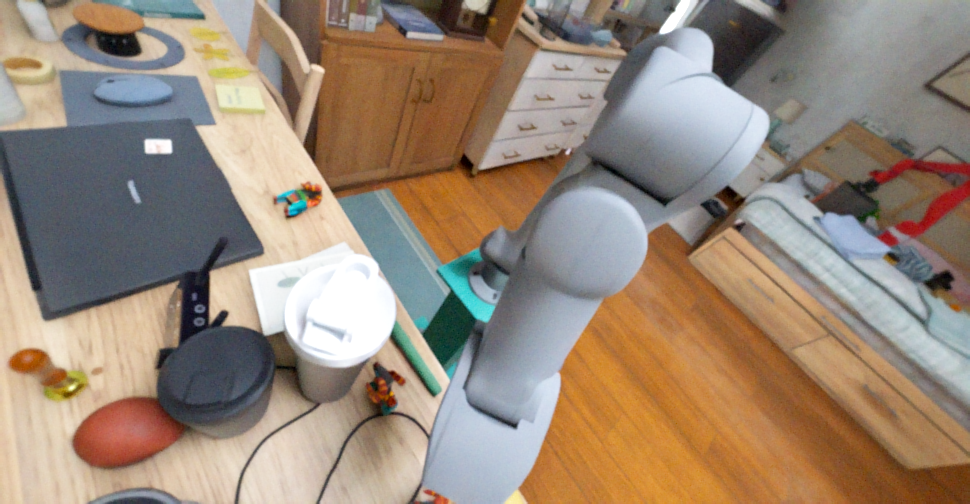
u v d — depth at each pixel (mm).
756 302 2230
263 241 533
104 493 318
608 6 2072
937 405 1788
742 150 161
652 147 171
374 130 1443
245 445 376
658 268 2275
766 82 3468
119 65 638
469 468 253
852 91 3076
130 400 327
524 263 228
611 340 1707
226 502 344
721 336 2072
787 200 2143
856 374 1972
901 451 1924
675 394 1645
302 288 310
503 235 609
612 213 184
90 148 499
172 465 345
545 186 2380
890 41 2852
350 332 281
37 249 398
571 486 1199
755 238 2174
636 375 1627
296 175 639
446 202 1883
